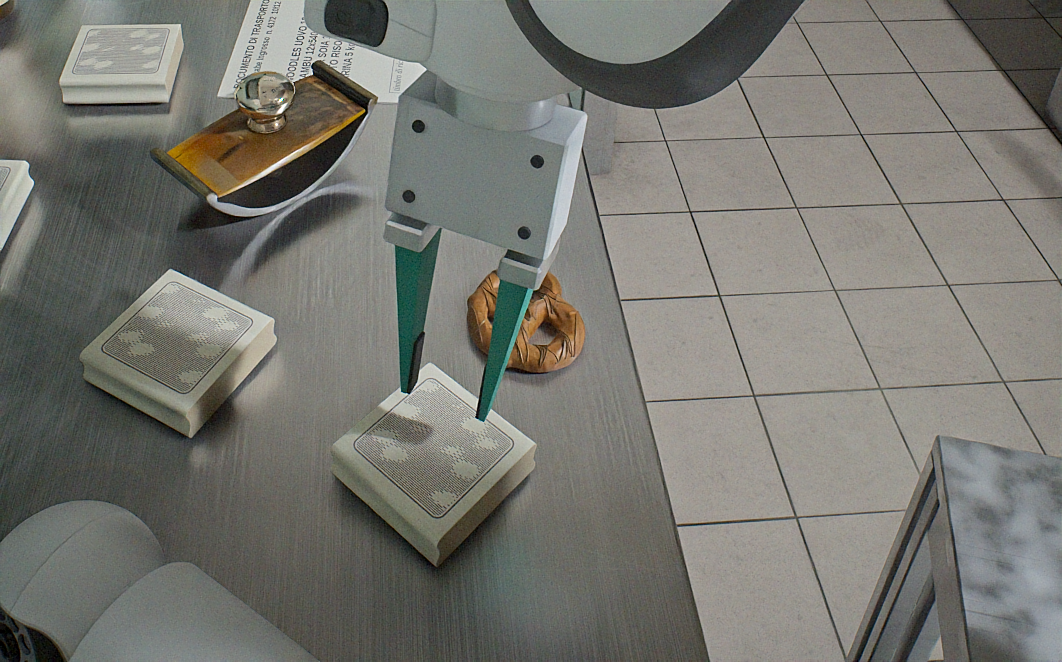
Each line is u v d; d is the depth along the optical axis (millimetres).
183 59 896
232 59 895
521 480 587
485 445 579
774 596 1444
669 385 1715
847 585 1460
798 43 2509
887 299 1879
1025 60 2486
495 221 510
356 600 536
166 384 604
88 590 460
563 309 675
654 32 324
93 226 737
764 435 1646
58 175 777
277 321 677
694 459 1608
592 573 552
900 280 1916
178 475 588
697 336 1797
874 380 1737
